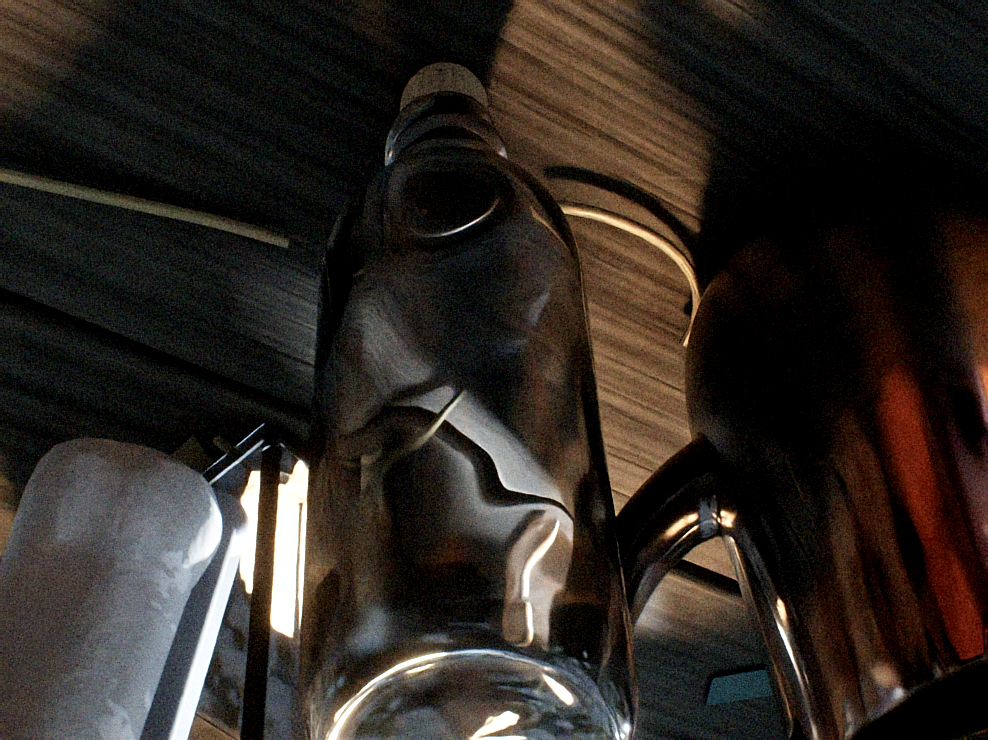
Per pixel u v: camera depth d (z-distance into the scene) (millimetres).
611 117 219
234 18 203
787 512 196
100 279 234
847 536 185
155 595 70
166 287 236
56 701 60
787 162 227
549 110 217
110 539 72
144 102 212
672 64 213
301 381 252
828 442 193
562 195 228
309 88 212
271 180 223
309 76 211
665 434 268
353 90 213
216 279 235
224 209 226
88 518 73
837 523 187
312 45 207
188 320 241
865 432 190
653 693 326
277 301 239
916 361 192
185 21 203
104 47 205
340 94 213
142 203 220
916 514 180
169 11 202
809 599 188
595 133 221
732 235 236
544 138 221
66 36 203
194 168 220
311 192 225
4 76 207
